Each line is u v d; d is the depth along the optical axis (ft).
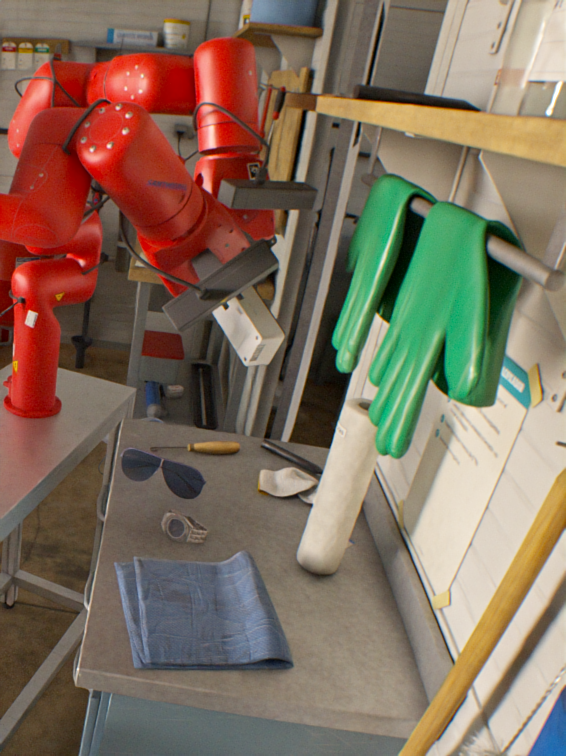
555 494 1.630
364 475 2.785
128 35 9.809
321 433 10.577
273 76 8.087
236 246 2.322
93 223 4.248
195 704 2.548
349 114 1.988
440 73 3.097
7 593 6.865
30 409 4.794
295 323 12.026
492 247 1.234
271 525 3.417
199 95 2.540
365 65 5.598
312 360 12.296
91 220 4.239
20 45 10.504
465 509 2.501
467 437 2.560
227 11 9.678
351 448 2.741
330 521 2.931
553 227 1.720
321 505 2.947
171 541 3.276
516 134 0.976
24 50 10.534
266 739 2.605
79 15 10.193
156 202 2.024
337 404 11.559
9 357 12.534
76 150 2.014
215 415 9.030
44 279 4.311
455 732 2.288
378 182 1.904
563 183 1.659
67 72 3.244
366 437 2.689
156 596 2.912
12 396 4.856
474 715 2.182
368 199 1.960
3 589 6.619
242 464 3.924
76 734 5.693
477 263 1.262
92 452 9.723
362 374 4.009
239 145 2.506
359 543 3.309
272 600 2.935
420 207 1.630
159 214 2.072
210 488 3.690
